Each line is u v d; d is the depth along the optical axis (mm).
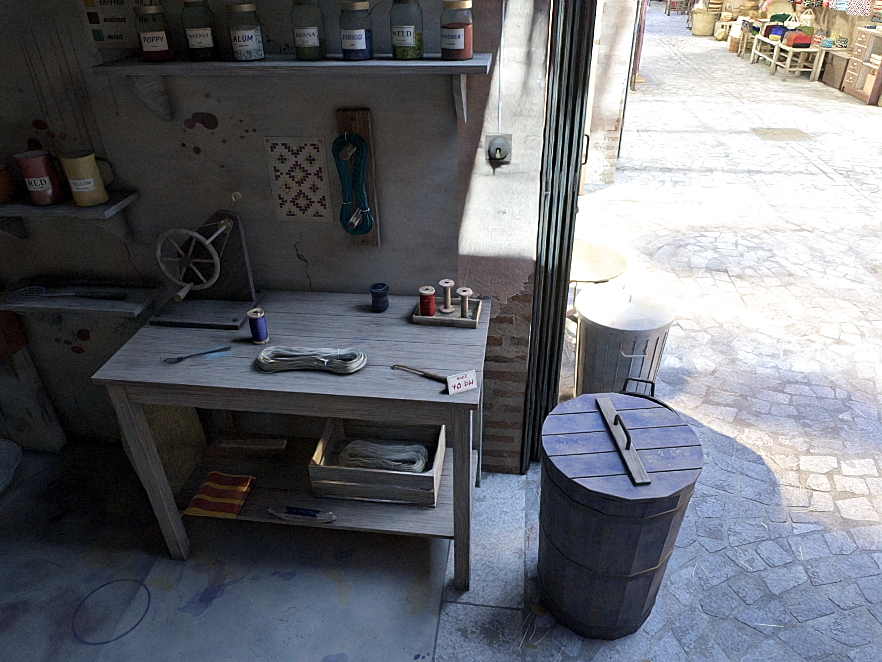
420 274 2047
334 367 1709
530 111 1738
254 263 2108
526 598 2008
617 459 1628
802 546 2149
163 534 2088
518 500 2359
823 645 1844
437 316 1952
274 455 2307
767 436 2628
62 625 1950
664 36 13684
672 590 2018
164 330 1927
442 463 2242
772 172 5585
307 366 1725
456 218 1926
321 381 1684
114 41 1774
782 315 3469
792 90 8594
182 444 2282
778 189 5205
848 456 2520
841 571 2064
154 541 2225
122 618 1970
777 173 5562
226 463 2276
